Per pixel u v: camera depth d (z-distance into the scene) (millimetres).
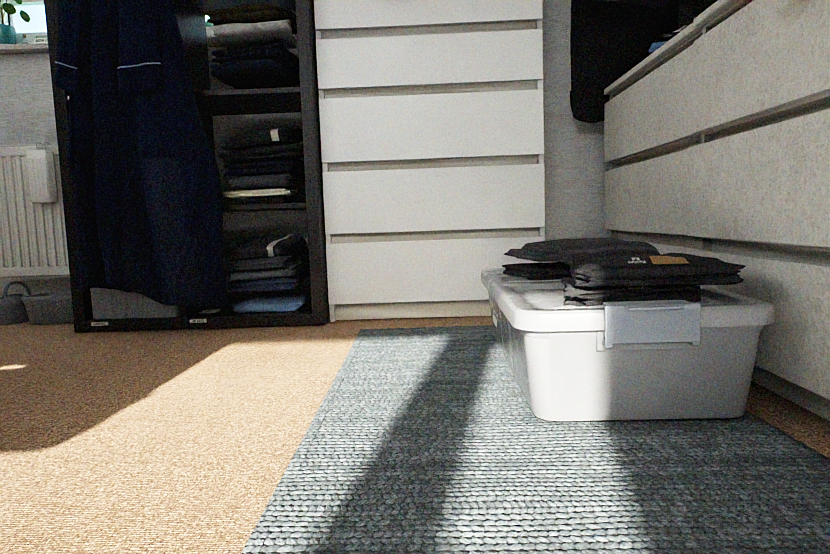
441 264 1950
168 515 706
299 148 1906
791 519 641
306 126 1870
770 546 591
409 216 1939
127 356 1579
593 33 2123
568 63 2279
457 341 1591
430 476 771
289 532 645
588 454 824
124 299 1947
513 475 766
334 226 1951
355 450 866
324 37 1936
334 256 1960
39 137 2377
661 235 1597
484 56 1885
